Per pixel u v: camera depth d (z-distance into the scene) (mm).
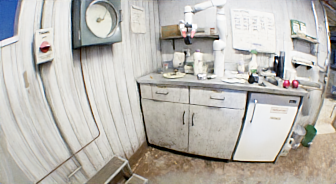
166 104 1168
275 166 850
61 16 448
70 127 606
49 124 466
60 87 538
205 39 1364
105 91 884
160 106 1203
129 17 1000
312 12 502
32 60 349
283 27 873
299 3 588
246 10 1017
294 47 877
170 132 1265
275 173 766
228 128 989
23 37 260
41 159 366
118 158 887
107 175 707
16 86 268
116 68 968
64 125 565
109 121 933
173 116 1181
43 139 410
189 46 1473
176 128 1215
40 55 351
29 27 276
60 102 545
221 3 828
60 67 528
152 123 1324
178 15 1383
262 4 899
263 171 865
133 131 1233
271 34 980
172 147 1333
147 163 1258
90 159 724
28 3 203
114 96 976
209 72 1289
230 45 1266
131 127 1201
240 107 891
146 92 1217
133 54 1145
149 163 1258
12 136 214
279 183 626
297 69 935
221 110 968
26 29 262
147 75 1319
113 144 969
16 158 196
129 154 1174
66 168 522
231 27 1175
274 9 846
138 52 1211
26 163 254
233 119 946
